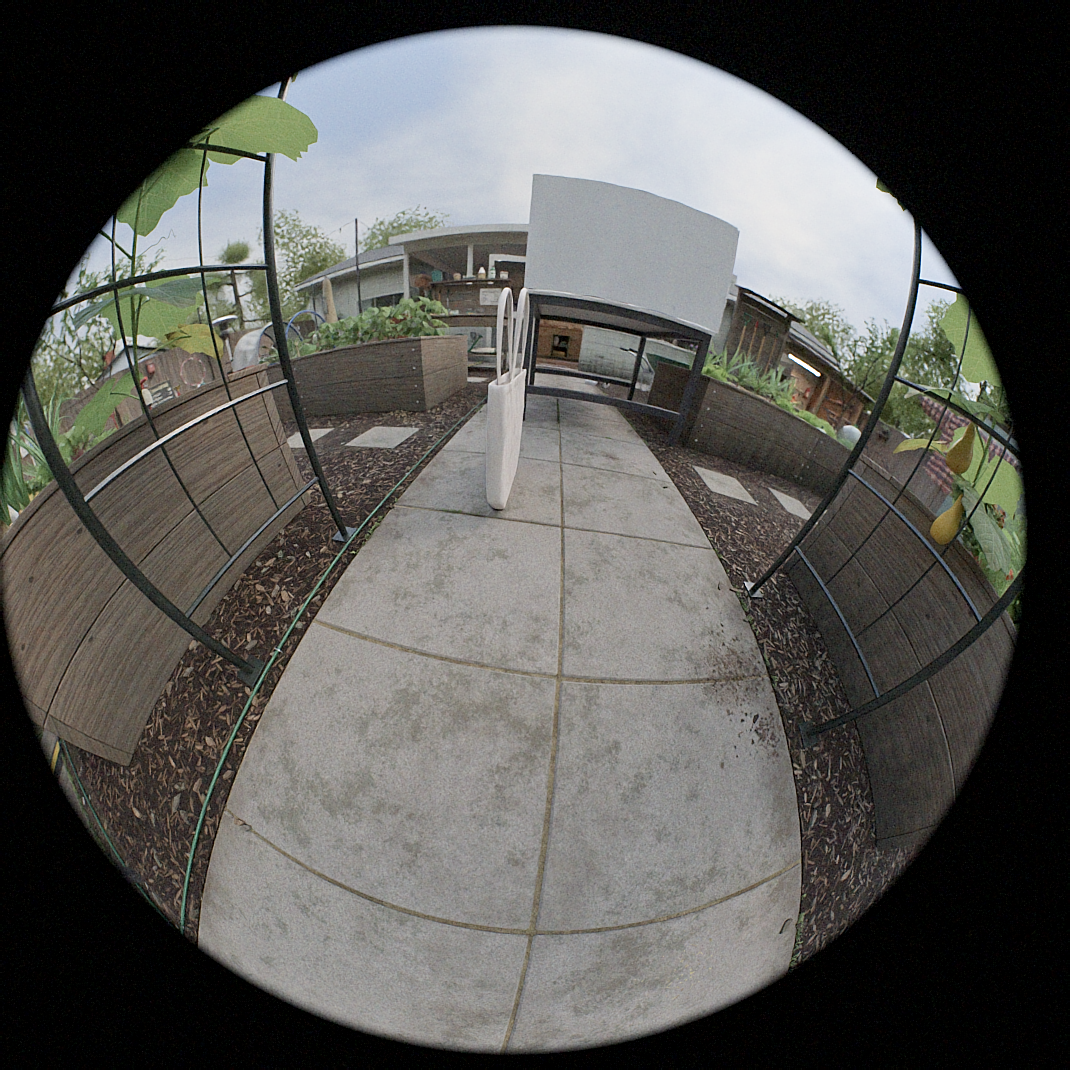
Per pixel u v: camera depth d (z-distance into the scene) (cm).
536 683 43.0
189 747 19.1
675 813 24.4
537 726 37.2
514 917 13.9
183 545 33.6
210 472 38.9
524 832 24.4
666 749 33.0
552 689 42.2
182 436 29.2
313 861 15.1
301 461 103.7
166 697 23.0
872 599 30.9
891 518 26.6
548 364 470.2
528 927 12.6
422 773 30.0
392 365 138.7
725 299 78.6
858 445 25.8
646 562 67.1
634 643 49.3
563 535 73.7
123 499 17.6
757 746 29.9
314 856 15.8
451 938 10.3
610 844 22.3
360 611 50.6
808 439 116.8
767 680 39.9
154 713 18.9
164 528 28.3
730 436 136.0
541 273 88.9
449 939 10.2
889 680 19.5
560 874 19.2
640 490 96.8
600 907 14.4
